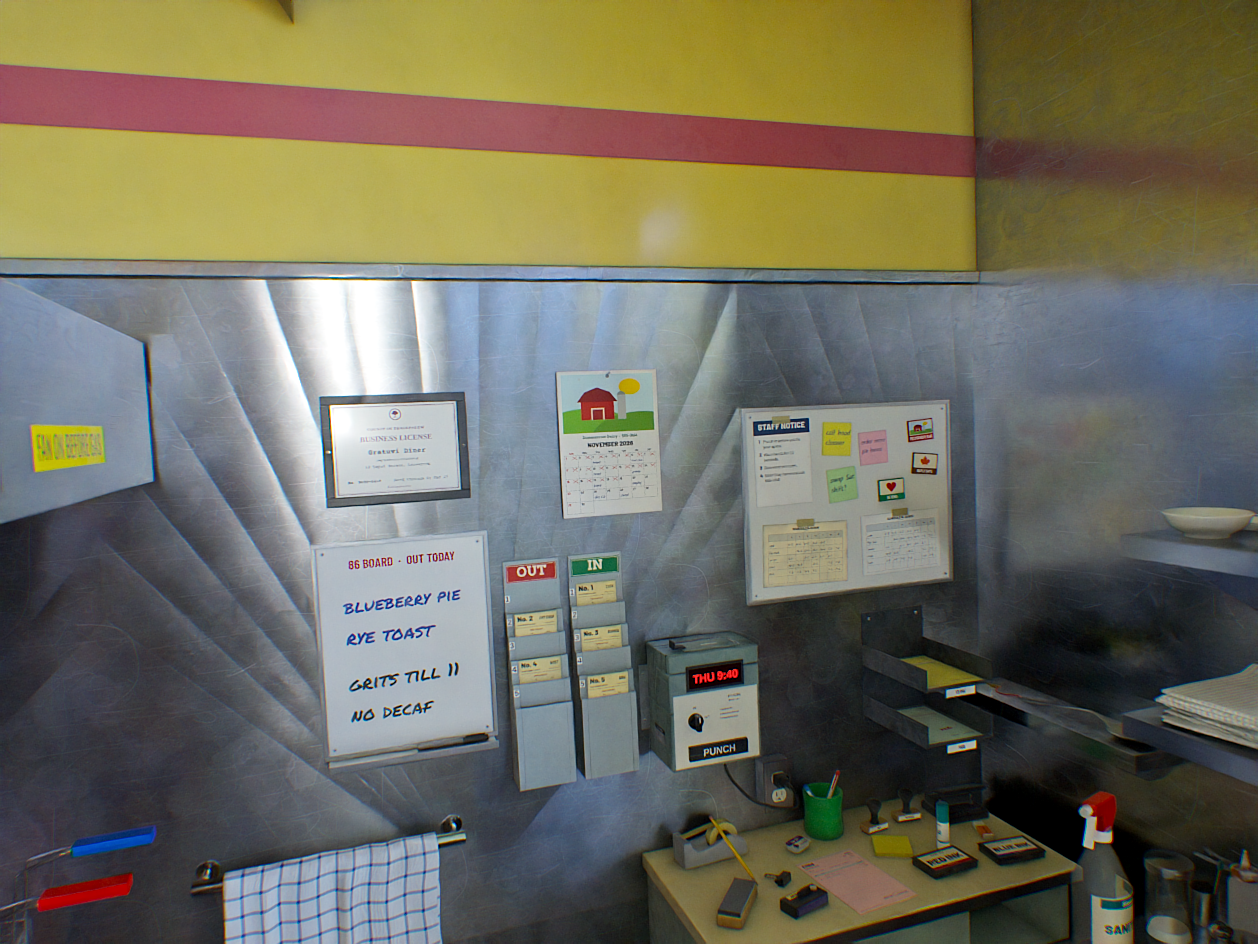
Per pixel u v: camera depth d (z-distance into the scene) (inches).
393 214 64.81
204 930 63.47
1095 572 71.10
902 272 78.81
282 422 63.69
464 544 67.95
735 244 73.83
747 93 73.59
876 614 80.74
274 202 62.17
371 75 63.90
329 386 64.63
